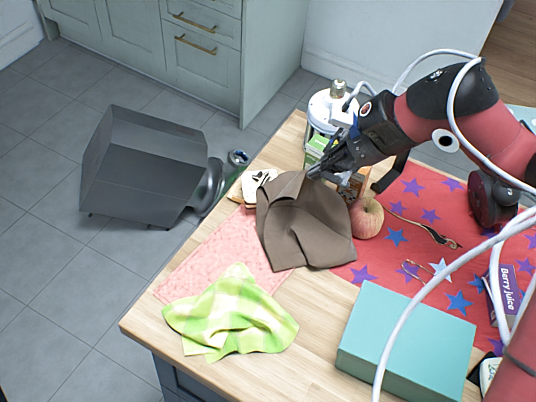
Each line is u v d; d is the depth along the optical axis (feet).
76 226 7.033
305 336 3.099
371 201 3.457
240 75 7.495
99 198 6.283
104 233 6.988
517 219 1.803
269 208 3.378
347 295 3.276
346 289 3.301
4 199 7.237
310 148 3.578
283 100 8.756
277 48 8.068
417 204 3.740
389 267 3.412
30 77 8.748
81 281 6.548
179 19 7.152
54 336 6.109
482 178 3.419
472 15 7.243
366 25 8.157
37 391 5.732
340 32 8.476
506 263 3.480
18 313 6.256
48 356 5.967
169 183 6.334
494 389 1.381
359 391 2.924
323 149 3.227
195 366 2.959
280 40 8.035
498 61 9.670
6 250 6.759
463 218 3.683
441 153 8.202
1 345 6.016
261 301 3.138
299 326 3.135
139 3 7.592
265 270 3.337
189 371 2.987
